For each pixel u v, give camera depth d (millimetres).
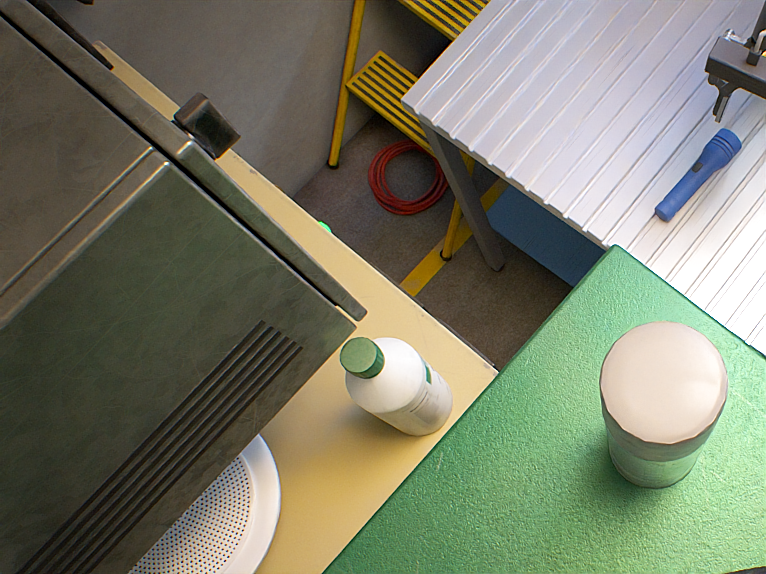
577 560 568
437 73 1301
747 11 1315
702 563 565
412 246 2038
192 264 423
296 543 777
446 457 589
